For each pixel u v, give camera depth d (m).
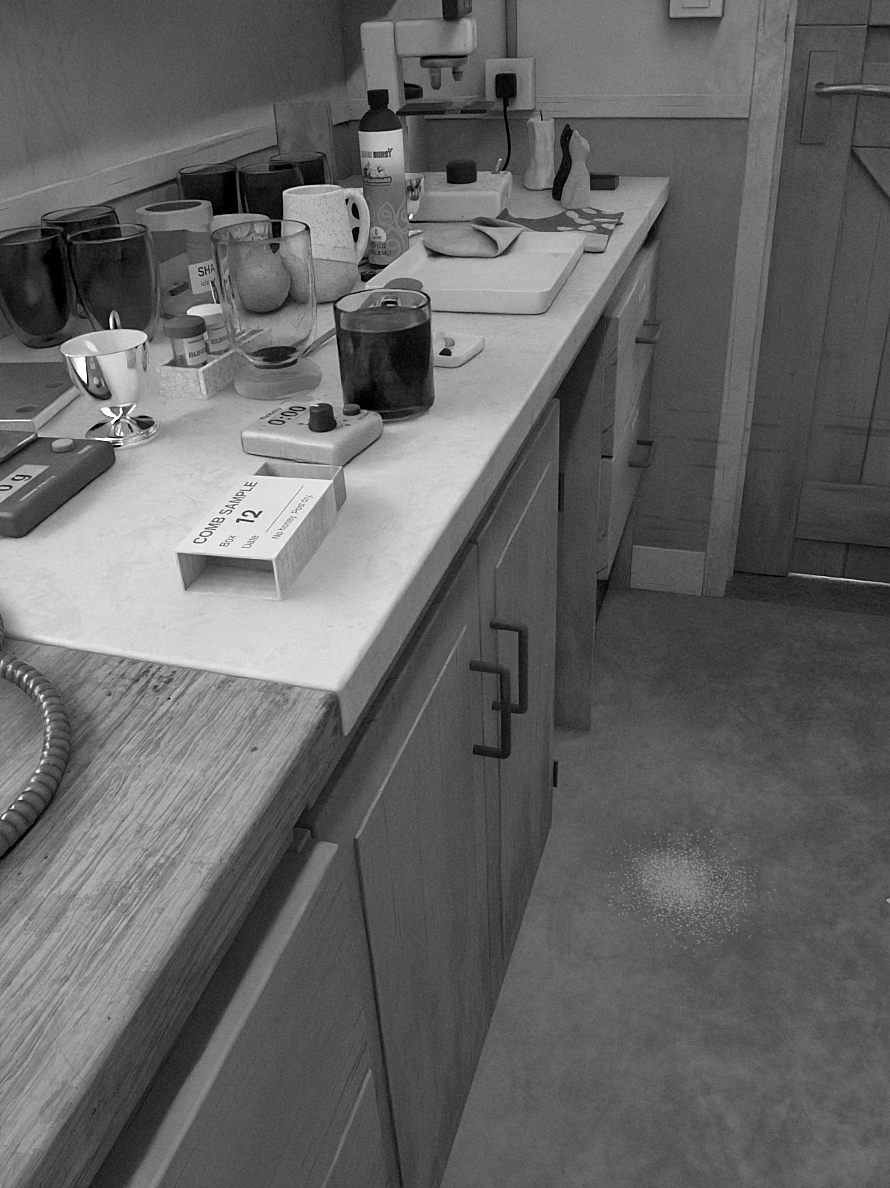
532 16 1.708
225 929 0.417
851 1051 1.253
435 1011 0.917
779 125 1.747
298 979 0.533
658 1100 1.212
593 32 1.693
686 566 2.171
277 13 1.580
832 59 1.692
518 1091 1.232
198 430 0.823
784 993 1.333
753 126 1.692
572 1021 1.314
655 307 1.877
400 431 0.801
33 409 0.864
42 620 0.580
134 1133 0.425
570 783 1.708
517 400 0.848
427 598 0.641
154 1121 0.429
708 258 1.832
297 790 0.474
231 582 0.605
